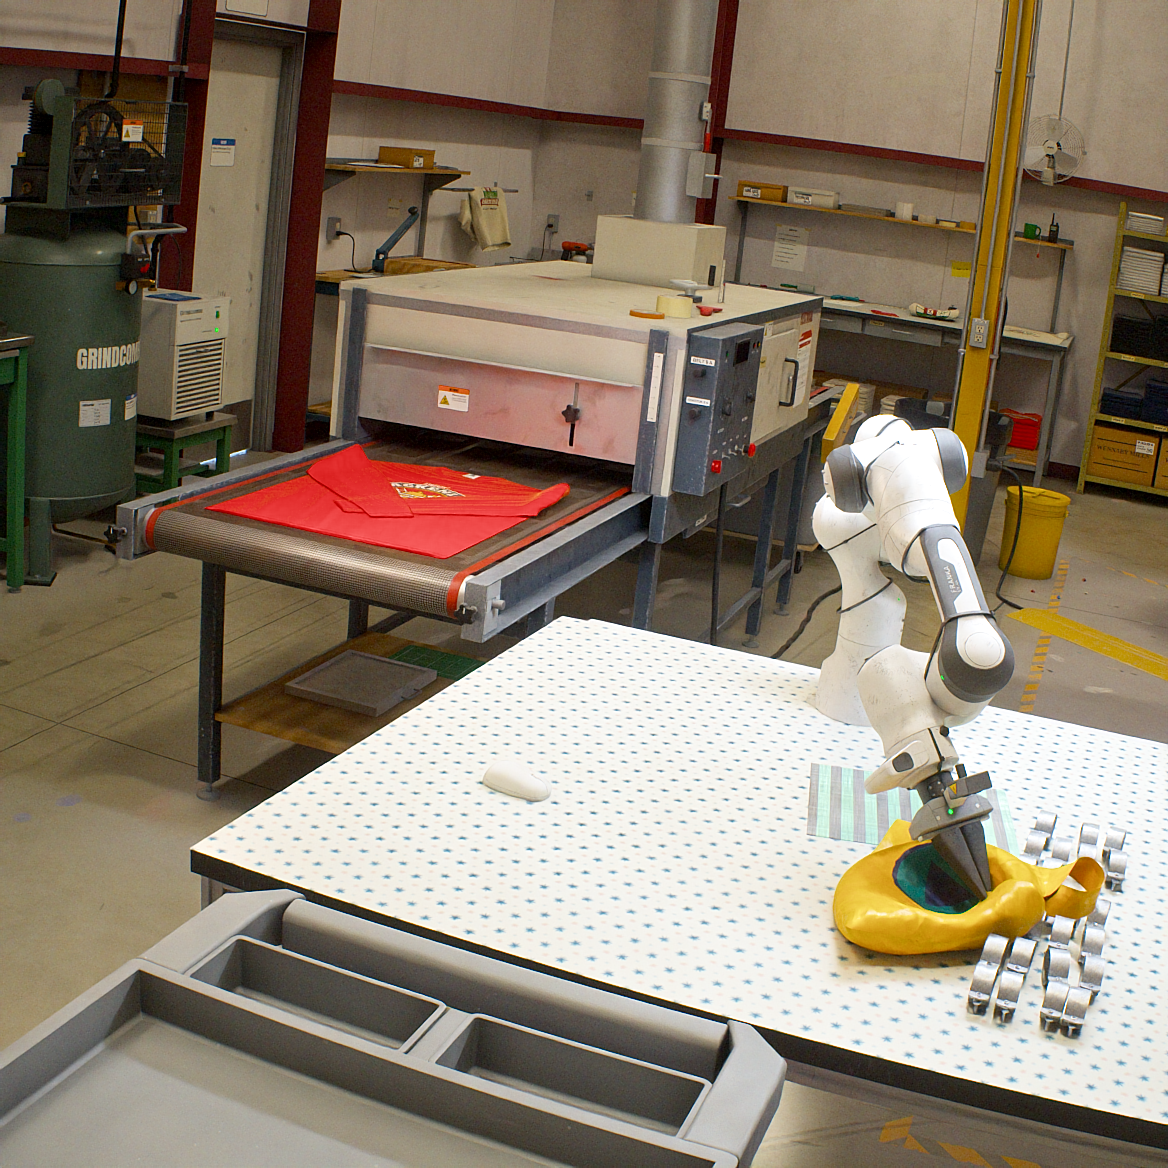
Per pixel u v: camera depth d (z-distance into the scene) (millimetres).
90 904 3124
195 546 3160
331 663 4003
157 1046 1380
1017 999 1686
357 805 2082
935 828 1900
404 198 8483
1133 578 7036
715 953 1796
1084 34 8756
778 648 5415
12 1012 2678
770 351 4506
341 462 3743
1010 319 9323
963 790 1874
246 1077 1355
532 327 3849
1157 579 7074
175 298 5878
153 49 6025
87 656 4553
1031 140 8617
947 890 1941
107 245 5052
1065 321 9205
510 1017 1501
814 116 9461
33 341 4839
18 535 4988
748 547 6774
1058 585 6738
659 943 1806
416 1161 1270
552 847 2028
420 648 4261
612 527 3721
